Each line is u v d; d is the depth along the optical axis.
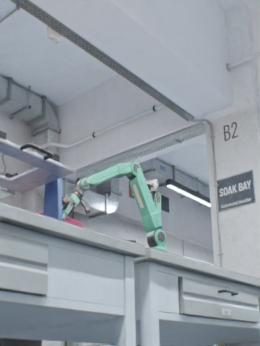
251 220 3.925
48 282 1.364
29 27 4.651
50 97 5.853
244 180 4.034
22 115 5.735
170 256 1.816
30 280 1.293
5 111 5.633
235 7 4.441
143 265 1.769
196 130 4.630
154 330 1.704
